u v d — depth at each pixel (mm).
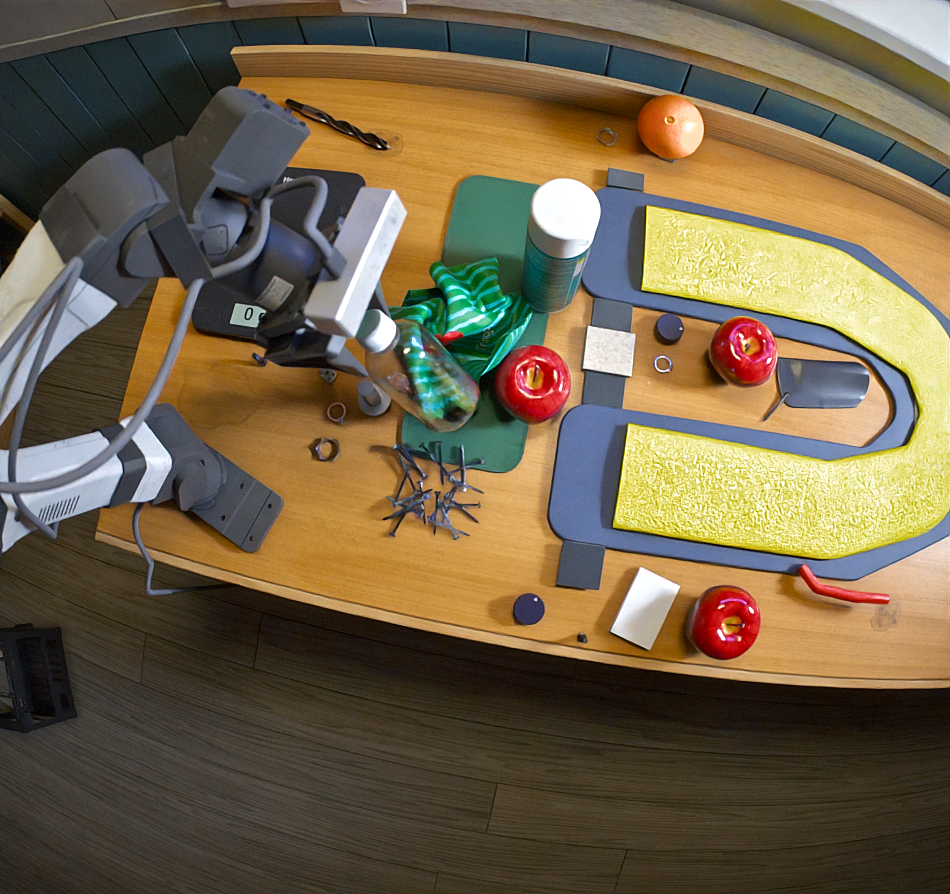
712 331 729
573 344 726
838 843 1424
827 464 688
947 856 1386
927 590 677
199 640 1536
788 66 605
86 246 288
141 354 726
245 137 348
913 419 705
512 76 741
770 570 678
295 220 734
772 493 679
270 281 414
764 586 682
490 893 1425
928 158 674
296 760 1487
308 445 708
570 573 675
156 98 897
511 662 1533
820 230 754
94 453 475
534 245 587
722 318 724
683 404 715
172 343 347
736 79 684
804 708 1503
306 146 771
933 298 741
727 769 1480
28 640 1508
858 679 663
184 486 578
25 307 289
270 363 723
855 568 676
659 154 723
